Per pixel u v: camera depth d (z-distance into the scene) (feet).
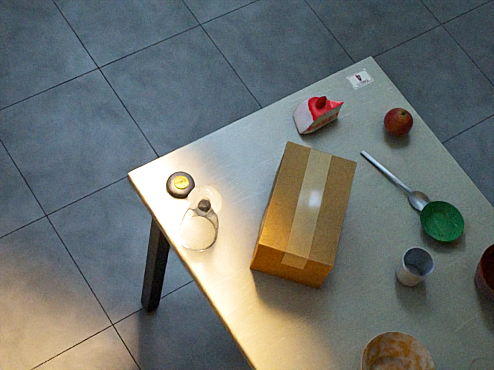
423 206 6.940
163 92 9.958
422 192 6.944
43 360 8.370
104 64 10.005
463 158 10.191
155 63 10.120
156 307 8.727
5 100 9.591
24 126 9.482
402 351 6.280
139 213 9.227
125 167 9.447
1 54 9.850
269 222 6.195
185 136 9.740
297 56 10.486
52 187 9.206
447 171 7.141
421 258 6.581
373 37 10.801
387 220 6.846
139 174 6.689
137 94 9.891
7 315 8.513
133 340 8.596
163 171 6.733
